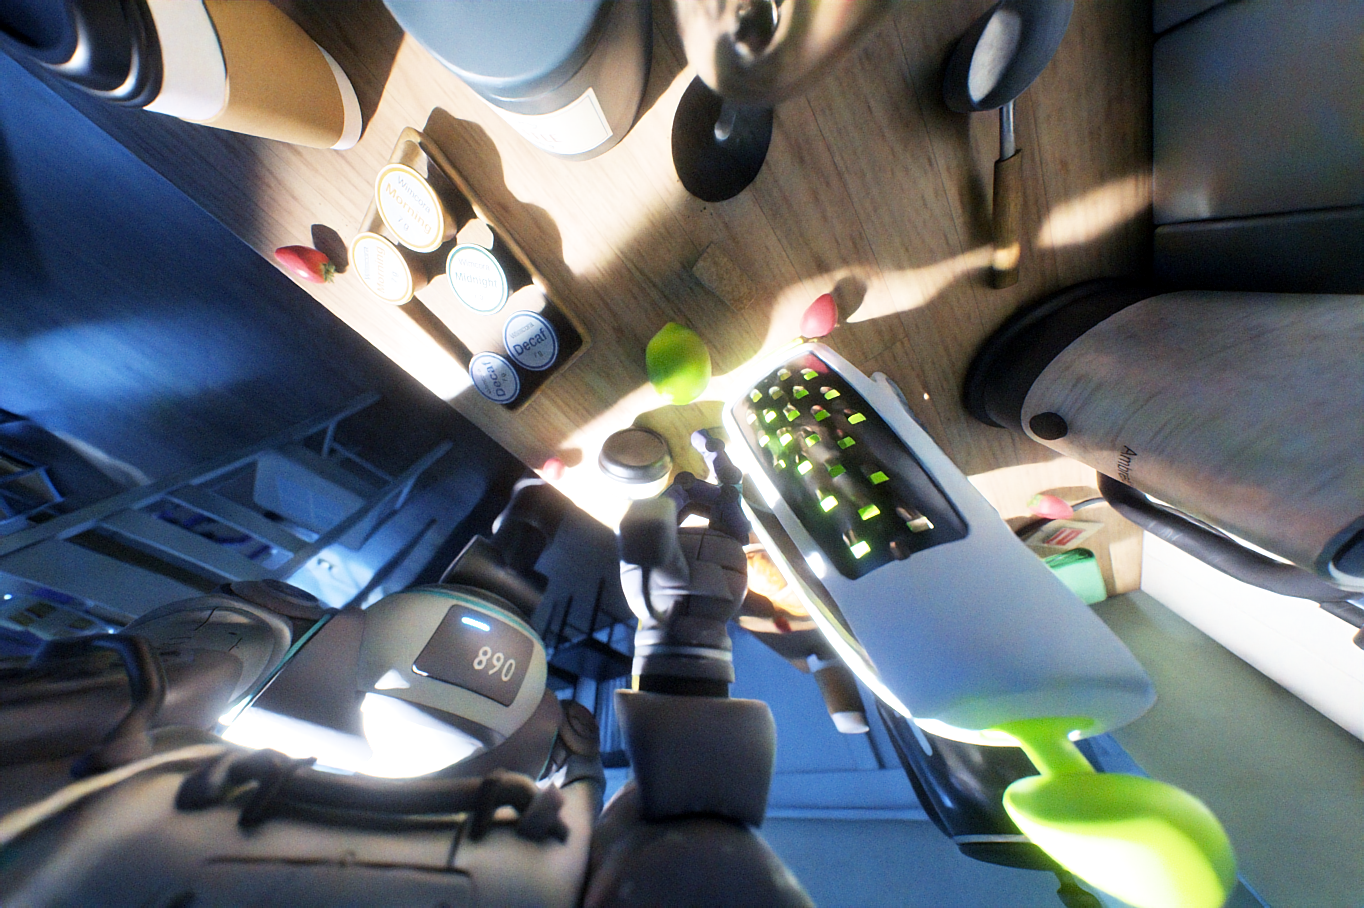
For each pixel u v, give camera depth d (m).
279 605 0.241
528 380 0.246
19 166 0.900
